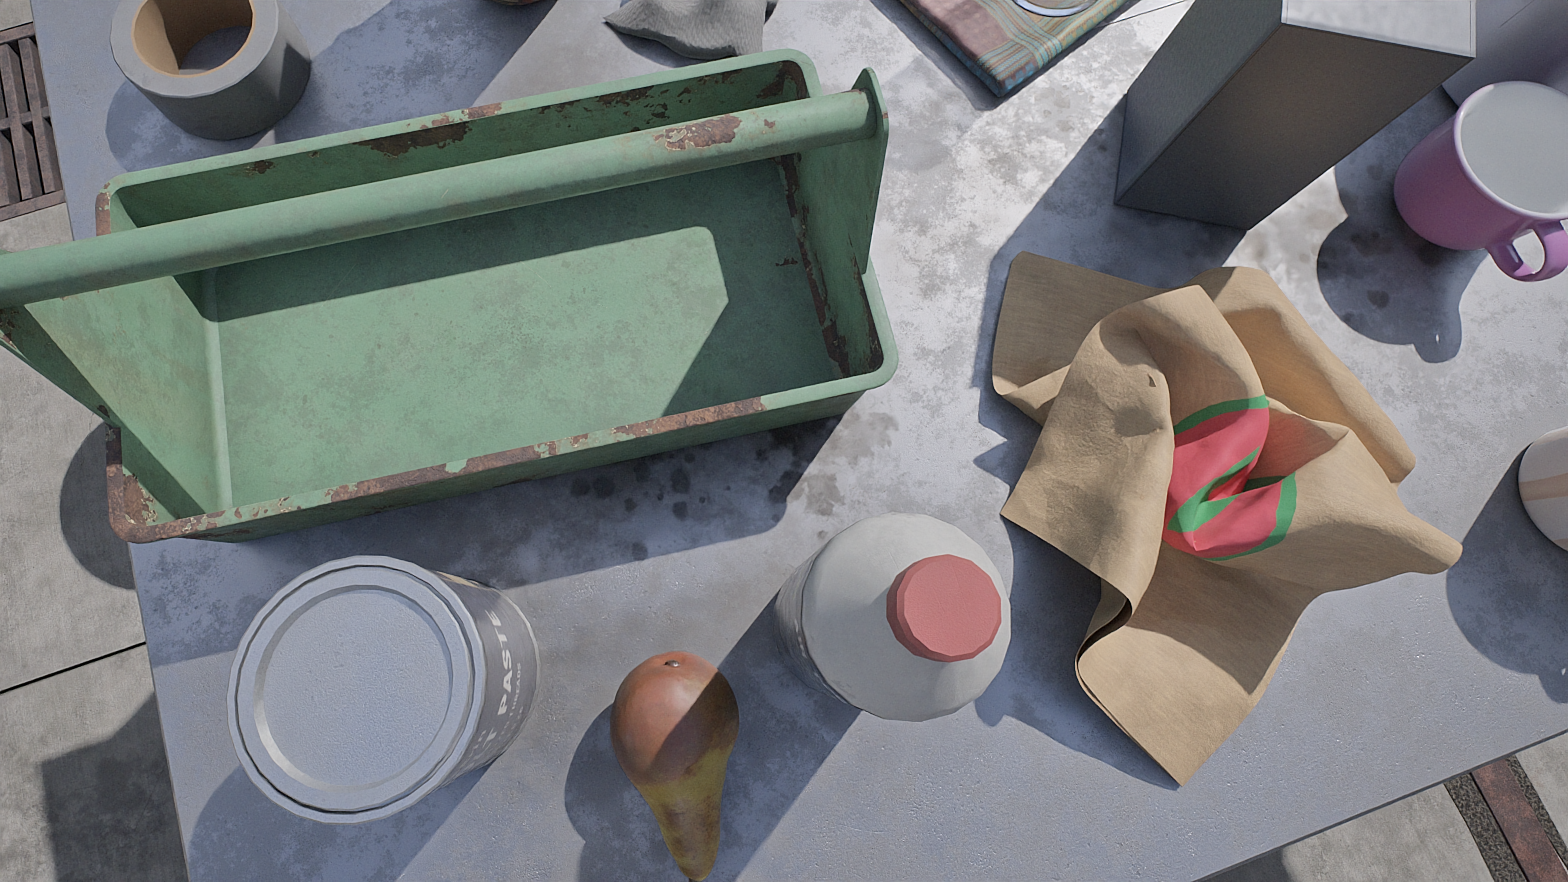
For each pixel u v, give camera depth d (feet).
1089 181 1.894
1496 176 1.841
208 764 1.597
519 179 1.226
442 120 1.602
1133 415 1.562
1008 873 1.547
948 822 1.568
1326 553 1.480
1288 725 1.609
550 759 1.597
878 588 0.998
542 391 1.763
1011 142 1.919
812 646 1.079
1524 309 1.817
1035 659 1.640
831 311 1.766
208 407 1.734
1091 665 1.548
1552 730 1.607
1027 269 1.830
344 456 1.730
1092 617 1.595
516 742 1.604
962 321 1.812
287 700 1.228
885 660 0.994
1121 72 1.963
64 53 1.984
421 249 1.844
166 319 1.658
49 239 4.956
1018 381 1.762
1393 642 1.646
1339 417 1.641
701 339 1.791
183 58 1.978
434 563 1.688
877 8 2.008
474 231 1.854
